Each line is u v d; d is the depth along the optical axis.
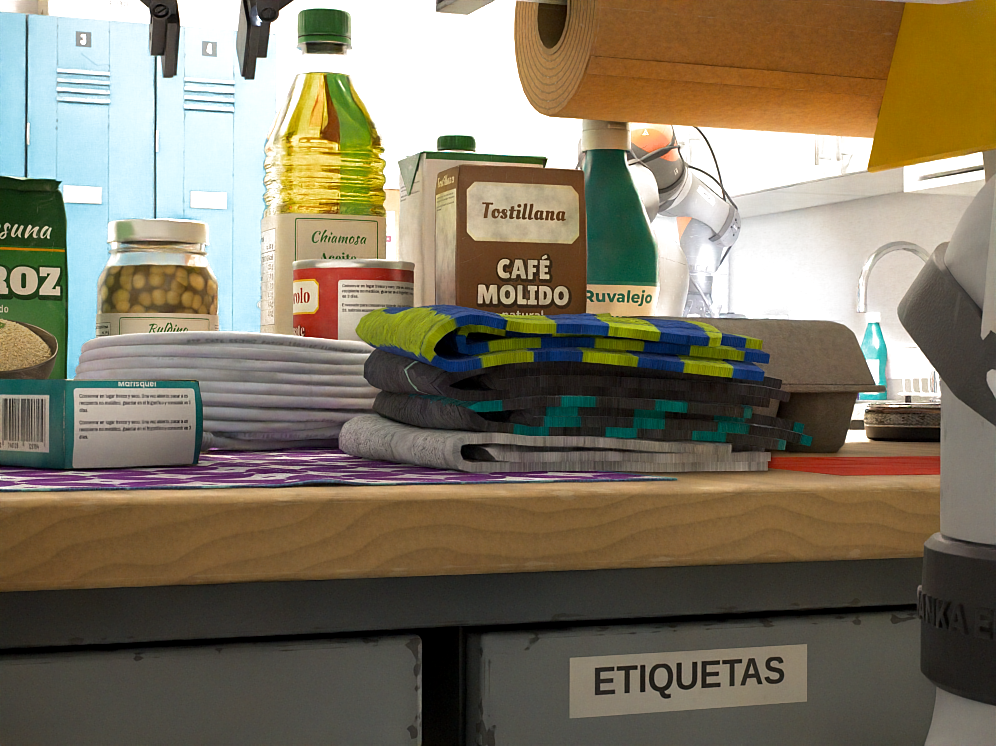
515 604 0.639
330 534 0.577
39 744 0.583
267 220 1.191
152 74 4.300
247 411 0.901
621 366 0.706
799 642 0.691
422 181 1.204
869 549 0.654
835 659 0.697
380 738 0.627
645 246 1.265
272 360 0.907
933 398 4.272
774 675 0.686
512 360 0.685
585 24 1.157
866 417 1.172
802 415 0.951
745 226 5.384
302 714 0.617
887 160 1.153
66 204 4.223
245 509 0.566
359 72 5.033
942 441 0.442
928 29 1.151
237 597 0.601
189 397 0.731
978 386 0.403
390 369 0.782
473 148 1.226
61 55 4.220
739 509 0.634
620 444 0.715
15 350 1.094
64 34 4.222
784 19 1.192
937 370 0.416
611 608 0.653
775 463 0.810
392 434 0.766
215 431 0.901
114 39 4.266
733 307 5.447
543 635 0.651
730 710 0.680
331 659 0.621
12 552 0.539
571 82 1.177
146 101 4.295
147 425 0.715
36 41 4.198
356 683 0.624
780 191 4.645
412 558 0.587
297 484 0.607
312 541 0.575
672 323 0.716
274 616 0.606
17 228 1.096
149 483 0.611
